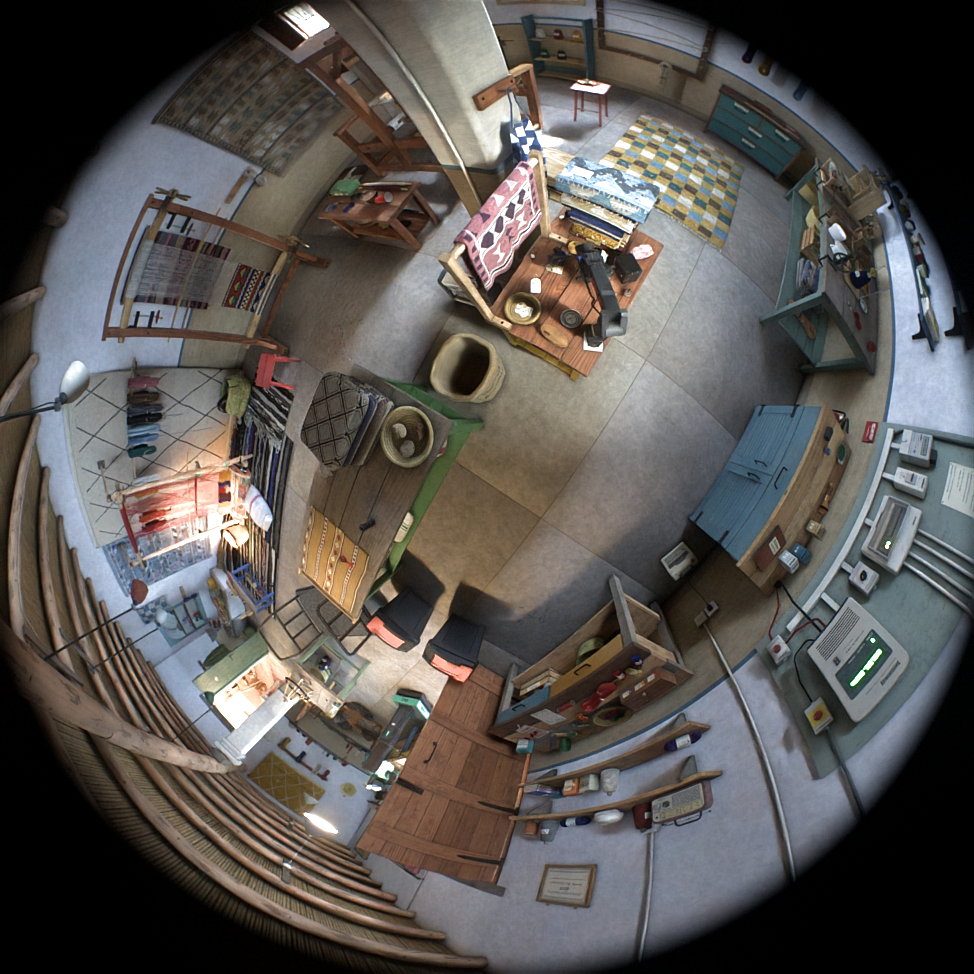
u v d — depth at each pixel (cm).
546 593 195.6
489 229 61.8
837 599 37.3
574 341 108.7
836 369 62.0
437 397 184.6
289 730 288.3
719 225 91.6
